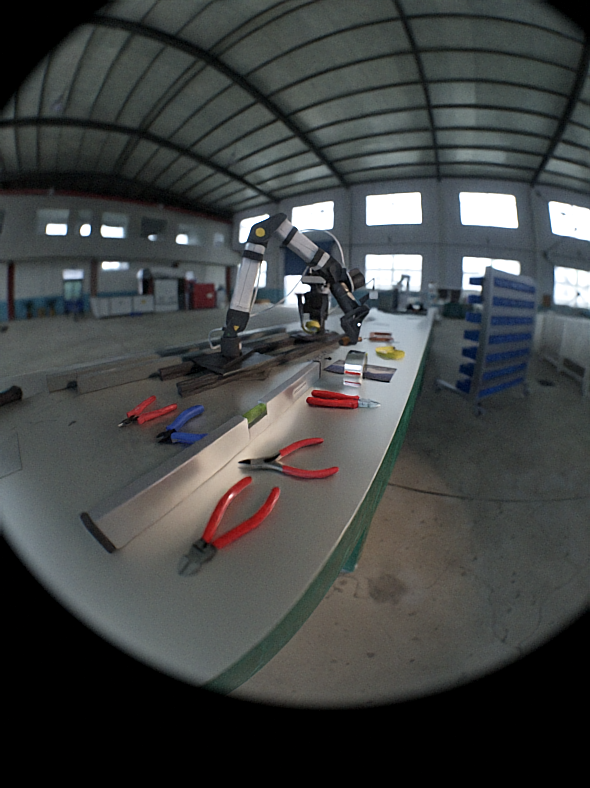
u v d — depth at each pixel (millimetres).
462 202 10803
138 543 97
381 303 13729
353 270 744
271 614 71
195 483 202
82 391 325
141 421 303
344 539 192
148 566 78
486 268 1616
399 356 839
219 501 184
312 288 845
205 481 221
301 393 505
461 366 1969
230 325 597
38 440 130
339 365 736
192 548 116
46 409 209
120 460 201
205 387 485
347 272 704
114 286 10690
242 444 299
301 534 166
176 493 172
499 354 1755
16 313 4303
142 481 145
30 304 4962
